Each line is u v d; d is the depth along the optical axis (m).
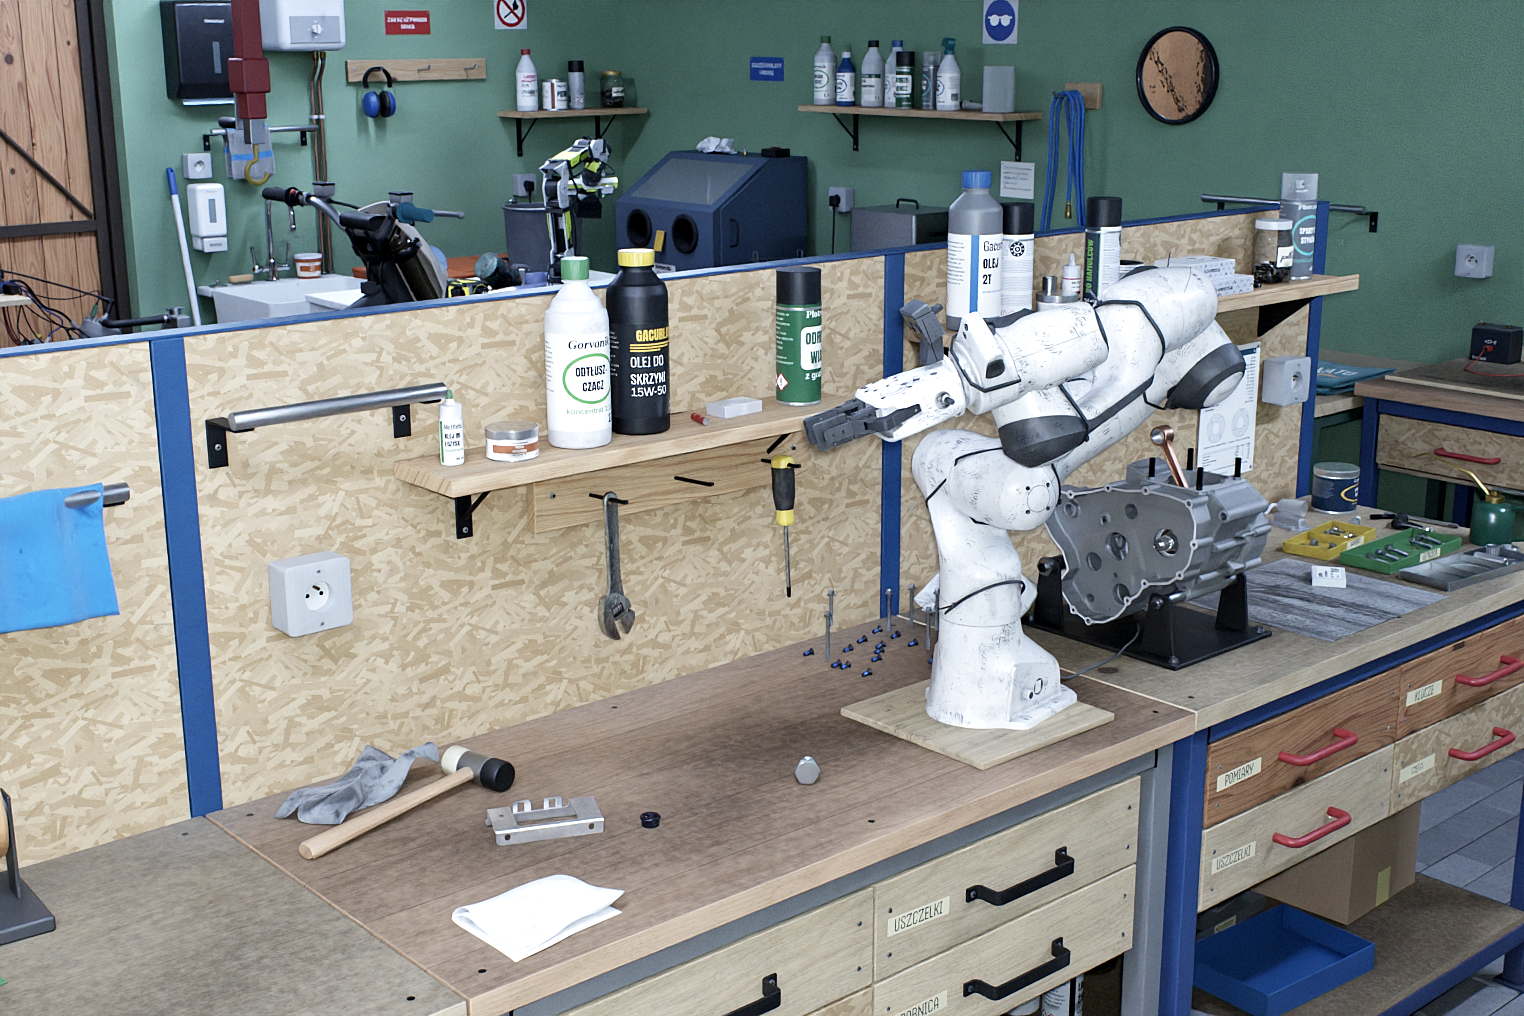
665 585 2.724
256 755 2.332
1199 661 2.819
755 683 2.740
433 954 1.947
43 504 1.994
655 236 7.144
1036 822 2.454
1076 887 2.542
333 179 7.173
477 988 1.878
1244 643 2.892
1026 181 6.370
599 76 7.893
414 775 2.410
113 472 2.140
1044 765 2.435
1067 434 2.198
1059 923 2.532
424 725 2.491
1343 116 5.434
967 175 2.862
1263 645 2.898
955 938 2.388
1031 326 2.124
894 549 3.028
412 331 2.364
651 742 2.517
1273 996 3.153
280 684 2.335
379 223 4.652
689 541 2.739
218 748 2.296
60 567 2.009
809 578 2.918
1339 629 2.969
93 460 2.122
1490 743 3.218
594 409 2.428
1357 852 3.466
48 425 2.080
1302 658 2.838
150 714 2.227
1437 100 5.207
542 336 2.497
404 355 2.363
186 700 2.250
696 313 2.665
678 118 7.722
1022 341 2.116
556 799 2.295
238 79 4.402
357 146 7.214
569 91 7.718
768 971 2.168
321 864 2.156
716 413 2.637
